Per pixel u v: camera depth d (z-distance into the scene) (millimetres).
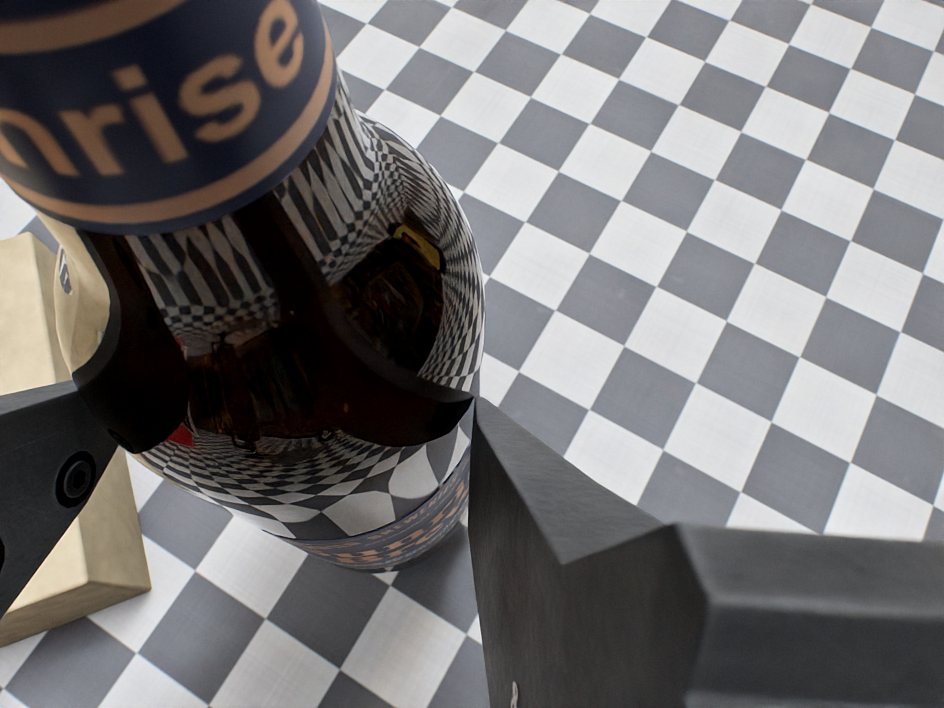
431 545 176
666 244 257
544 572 61
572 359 240
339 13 303
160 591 211
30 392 94
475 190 267
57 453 94
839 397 234
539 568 63
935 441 228
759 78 288
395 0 306
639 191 266
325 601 210
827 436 228
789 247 256
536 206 264
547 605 60
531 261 255
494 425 95
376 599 210
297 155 56
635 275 252
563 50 294
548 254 256
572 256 255
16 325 201
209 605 209
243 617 208
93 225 54
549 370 238
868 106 282
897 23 299
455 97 285
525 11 303
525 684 67
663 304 248
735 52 293
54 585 174
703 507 220
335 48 296
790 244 257
